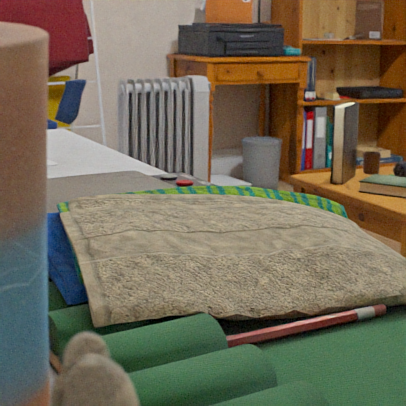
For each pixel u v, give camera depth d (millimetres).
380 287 506
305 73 4204
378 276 516
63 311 458
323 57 4753
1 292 240
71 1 3643
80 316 452
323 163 4570
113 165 913
